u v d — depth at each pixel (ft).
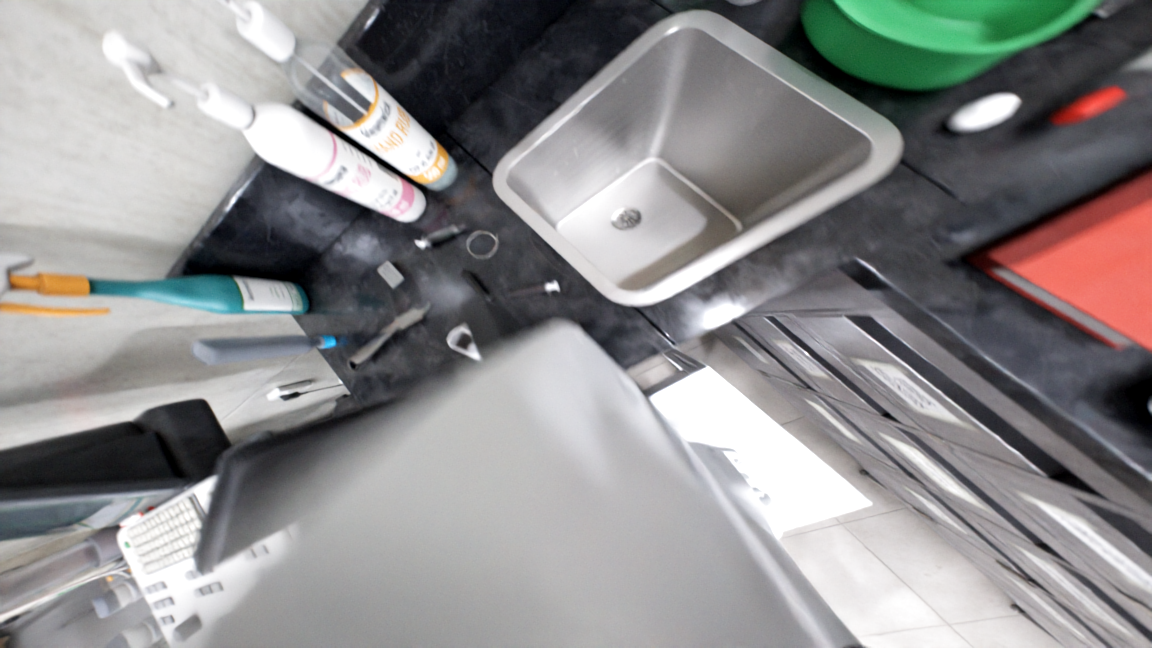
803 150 0.762
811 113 0.679
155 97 0.446
